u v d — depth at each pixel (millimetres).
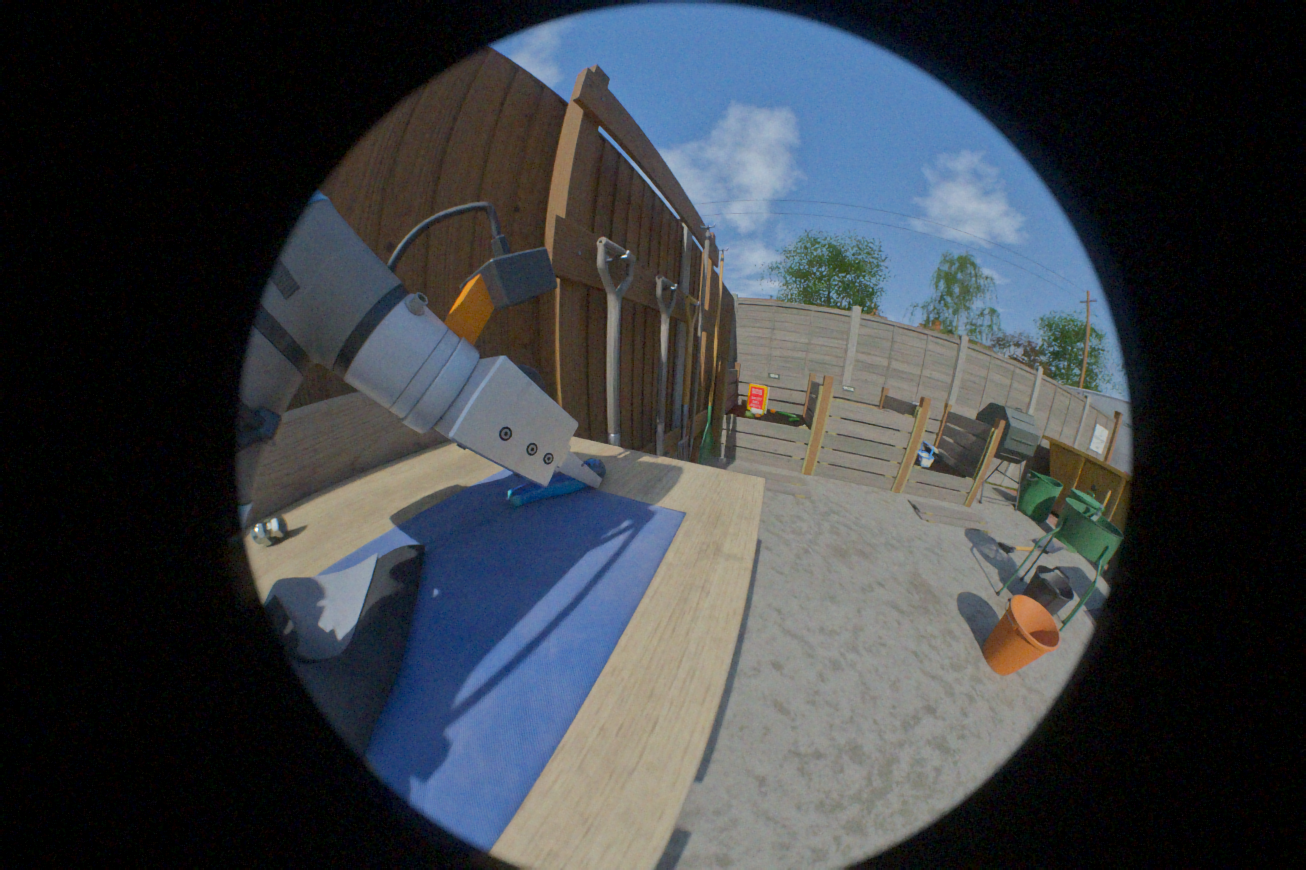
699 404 1718
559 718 63
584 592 131
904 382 2371
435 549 131
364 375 61
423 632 75
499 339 471
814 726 431
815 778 284
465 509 182
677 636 111
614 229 693
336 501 131
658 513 216
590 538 177
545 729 57
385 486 184
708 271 1377
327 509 115
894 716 383
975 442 1558
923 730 298
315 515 99
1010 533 1083
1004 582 704
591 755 52
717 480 285
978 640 494
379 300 55
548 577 136
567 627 107
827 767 305
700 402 1710
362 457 195
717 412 2266
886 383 2461
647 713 72
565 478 220
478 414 99
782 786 283
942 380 2136
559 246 388
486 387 100
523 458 129
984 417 1692
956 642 537
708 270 1374
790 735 419
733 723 473
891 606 805
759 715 491
